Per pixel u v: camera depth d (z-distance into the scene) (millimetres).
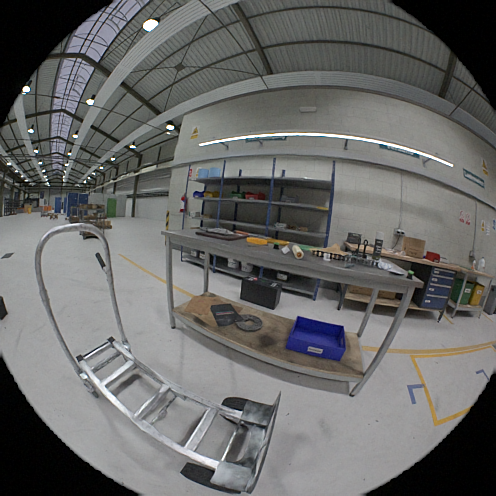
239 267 3083
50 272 1279
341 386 783
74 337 679
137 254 3242
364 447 244
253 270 3005
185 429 438
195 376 850
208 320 1221
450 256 1550
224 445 386
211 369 945
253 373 959
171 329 1289
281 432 485
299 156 2709
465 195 1229
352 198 2407
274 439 440
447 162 1132
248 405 502
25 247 1418
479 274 837
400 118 1714
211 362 1014
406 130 1717
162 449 264
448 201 1502
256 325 1212
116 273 2090
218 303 1515
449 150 1271
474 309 841
